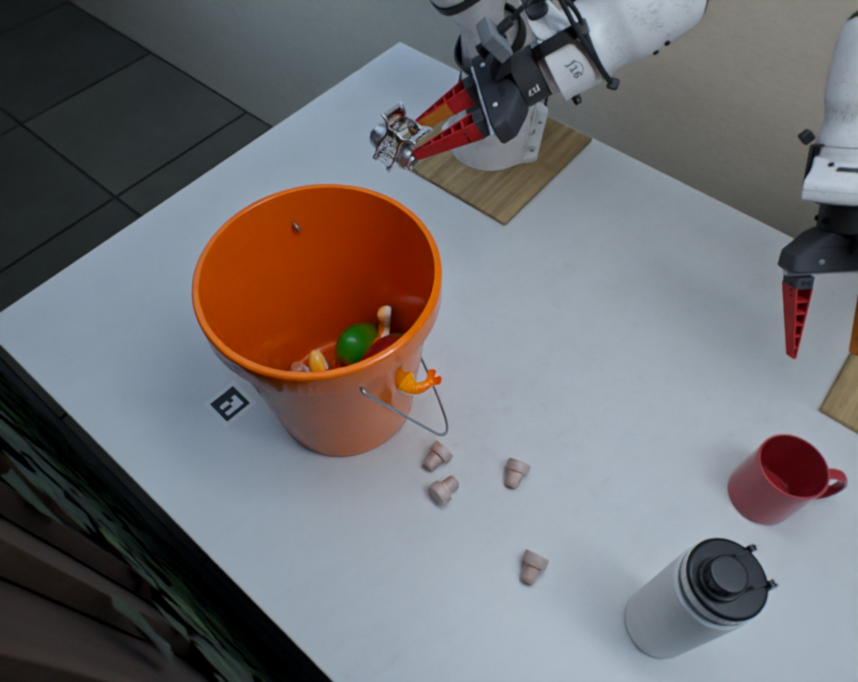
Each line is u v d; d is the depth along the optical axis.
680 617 0.596
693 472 0.846
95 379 0.921
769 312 0.990
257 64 2.218
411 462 0.853
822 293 1.011
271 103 2.328
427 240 0.704
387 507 0.819
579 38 0.663
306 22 1.890
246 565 0.779
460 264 1.041
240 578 0.771
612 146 1.457
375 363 0.618
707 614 0.556
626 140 1.422
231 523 0.807
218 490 0.831
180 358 0.941
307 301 0.876
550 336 0.964
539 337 0.963
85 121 2.449
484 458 0.856
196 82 2.585
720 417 0.891
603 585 0.767
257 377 0.621
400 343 0.628
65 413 1.770
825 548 0.792
